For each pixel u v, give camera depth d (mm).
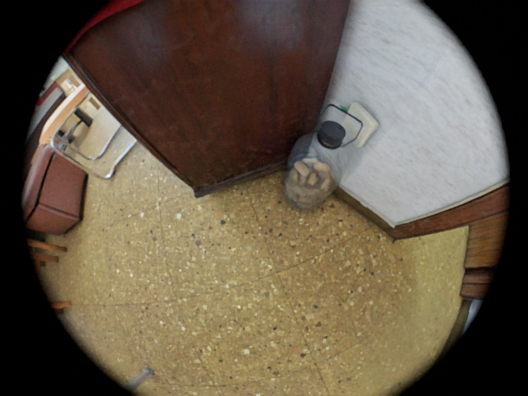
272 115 324
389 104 207
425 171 223
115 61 103
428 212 276
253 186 577
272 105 297
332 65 235
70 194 480
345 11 130
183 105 221
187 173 395
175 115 231
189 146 313
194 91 207
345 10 128
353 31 182
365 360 281
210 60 171
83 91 302
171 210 551
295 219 520
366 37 168
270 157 483
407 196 306
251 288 435
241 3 108
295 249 480
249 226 518
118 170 658
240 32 147
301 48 192
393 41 129
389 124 227
